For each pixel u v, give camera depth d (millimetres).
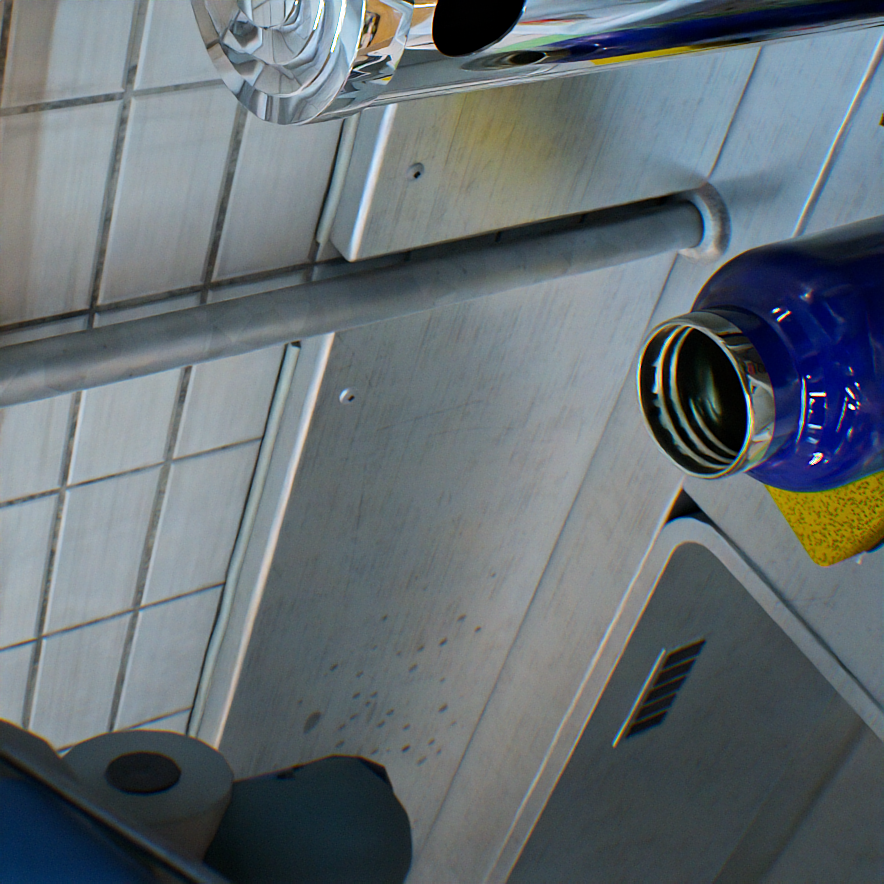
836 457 442
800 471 450
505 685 947
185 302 659
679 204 754
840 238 468
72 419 667
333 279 662
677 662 893
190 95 595
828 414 438
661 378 470
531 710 928
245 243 656
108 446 688
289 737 869
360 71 342
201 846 210
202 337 623
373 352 702
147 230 625
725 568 852
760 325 445
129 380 670
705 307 467
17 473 670
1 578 705
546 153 680
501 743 959
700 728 973
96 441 682
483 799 983
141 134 595
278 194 649
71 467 684
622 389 825
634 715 910
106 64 568
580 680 885
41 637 745
